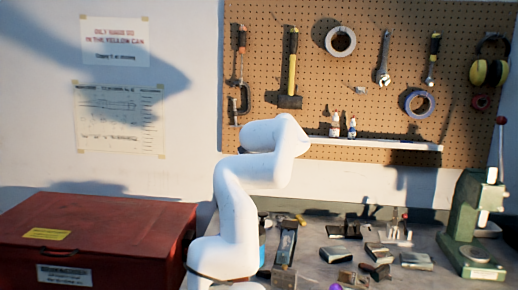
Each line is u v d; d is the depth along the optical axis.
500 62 1.441
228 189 0.856
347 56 1.557
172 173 1.794
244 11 1.558
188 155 1.763
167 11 1.613
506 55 1.448
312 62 1.578
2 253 1.397
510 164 1.614
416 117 1.548
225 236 0.847
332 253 1.380
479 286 1.277
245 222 0.841
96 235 1.445
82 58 1.704
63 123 1.792
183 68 1.666
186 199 1.820
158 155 1.777
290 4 1.532
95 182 1.850
